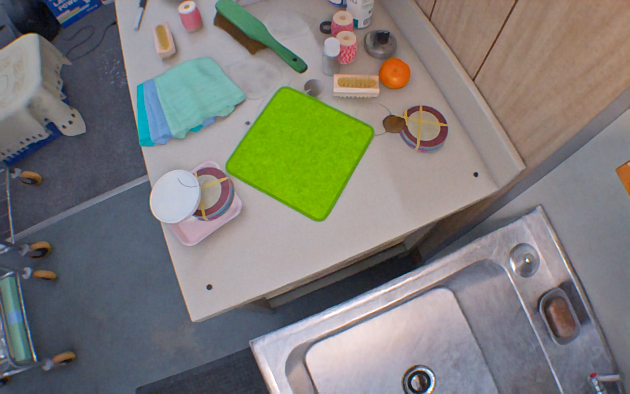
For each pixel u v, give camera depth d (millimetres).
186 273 703
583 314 616
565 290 653
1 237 1599
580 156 532
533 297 672
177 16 912
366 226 736
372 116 813
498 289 742
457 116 811
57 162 1734
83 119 1814
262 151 782
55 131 1719
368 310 667
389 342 931
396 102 826
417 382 894
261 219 739
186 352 1463
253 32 792
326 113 811
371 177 768
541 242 685
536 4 490
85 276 1552
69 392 1380
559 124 553
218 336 1488
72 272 1556
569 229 616
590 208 547
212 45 877
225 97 806
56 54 1698
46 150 1757
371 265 1410
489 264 721
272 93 831
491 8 589
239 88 822
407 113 791
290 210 745
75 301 1514
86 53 1957
